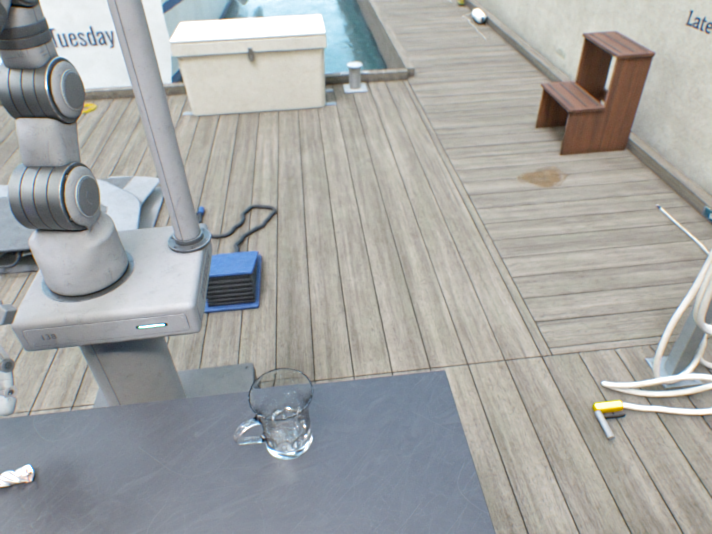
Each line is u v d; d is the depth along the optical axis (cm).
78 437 89.8
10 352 215.1
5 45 84.1
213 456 86.5
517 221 280.1
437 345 212.7
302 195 305.1
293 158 340.9
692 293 161.8
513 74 451.0
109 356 113.6
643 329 217.0
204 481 83.1
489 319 223.5
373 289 240.1
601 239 265.5
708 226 272.1
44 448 88.3
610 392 193.0
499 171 321.6
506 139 355.1
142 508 79.9
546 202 293.3
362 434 89.0
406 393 95.4
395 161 336.8
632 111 323.1
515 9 541.6
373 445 87.3
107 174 330.0
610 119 324.6
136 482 83.2
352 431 89.5
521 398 192.4
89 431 90.7
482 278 244.3
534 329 218.4
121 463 85.9
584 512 159.1
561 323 220.7
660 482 165.9
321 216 287.6
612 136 332.0
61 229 96.3
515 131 364.3
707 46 294.3
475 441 178.6
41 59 87.2
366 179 317.7
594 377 198.4
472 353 209.0
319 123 391.6
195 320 102.4
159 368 123.5
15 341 219.9
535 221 279.2
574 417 185.1
